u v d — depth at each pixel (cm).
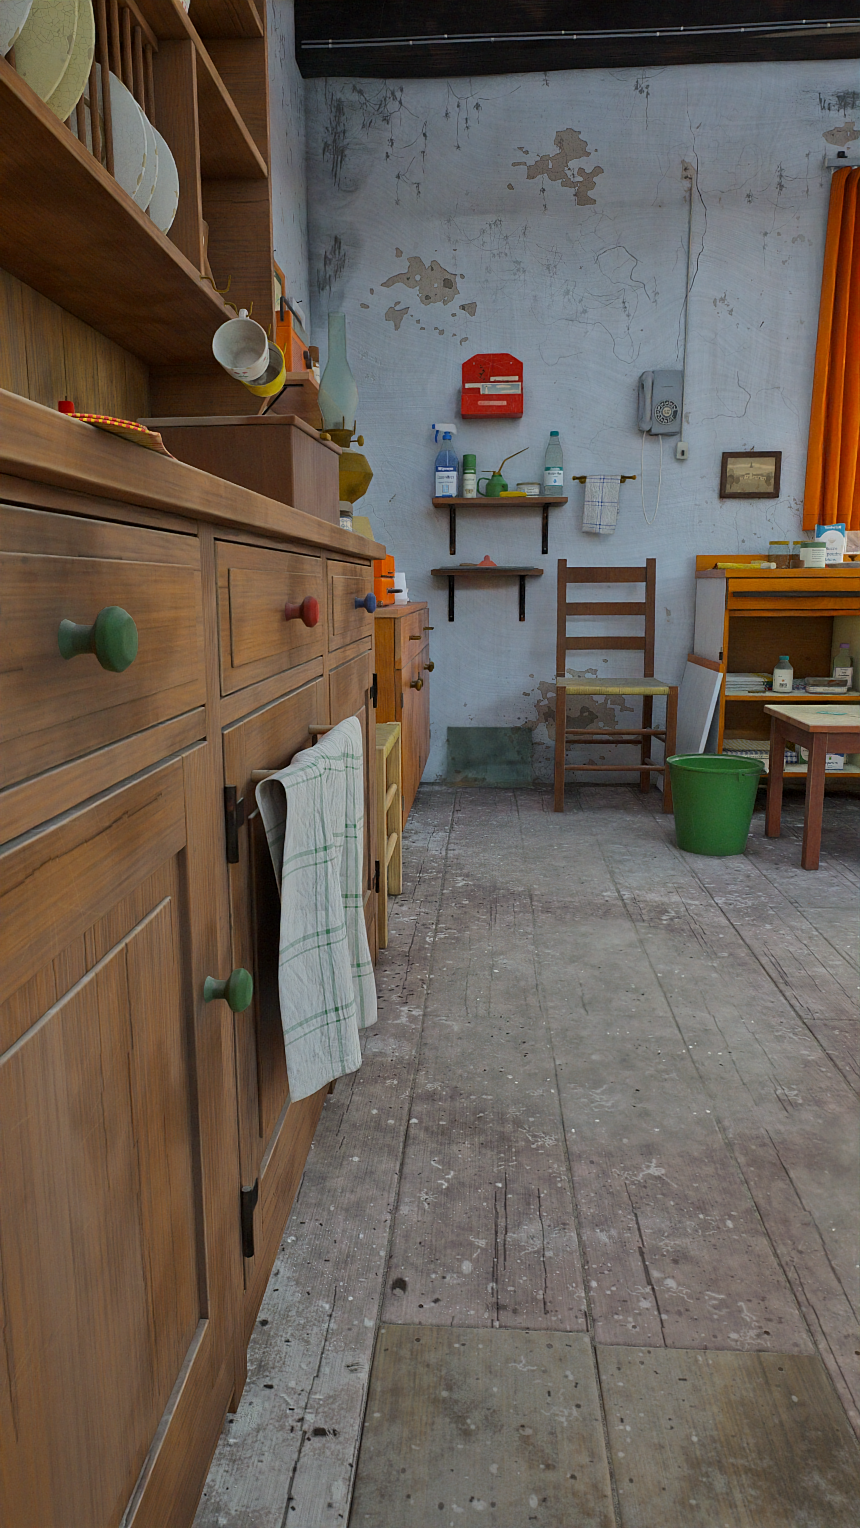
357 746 120.7
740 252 356.9
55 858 51.5
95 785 57.5
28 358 138.9
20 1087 48.4
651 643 370.8
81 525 54.5
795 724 278.8
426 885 263.5
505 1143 141.4
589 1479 88.1
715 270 358.5
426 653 363.1
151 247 123.0
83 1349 56.3
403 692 262.1
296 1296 111.1
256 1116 97.8
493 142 355.5
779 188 352.6
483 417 370.1
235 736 88.4
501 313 365.6
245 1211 92.1
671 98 349.2
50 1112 51.8
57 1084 52.6
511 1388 98.2
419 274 365.2
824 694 339.1
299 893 93.9
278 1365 101.2
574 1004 188.2
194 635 74.8
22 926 47.9
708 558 370.8
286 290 325.0
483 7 331.9
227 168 176.6
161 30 132.8
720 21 328.5
